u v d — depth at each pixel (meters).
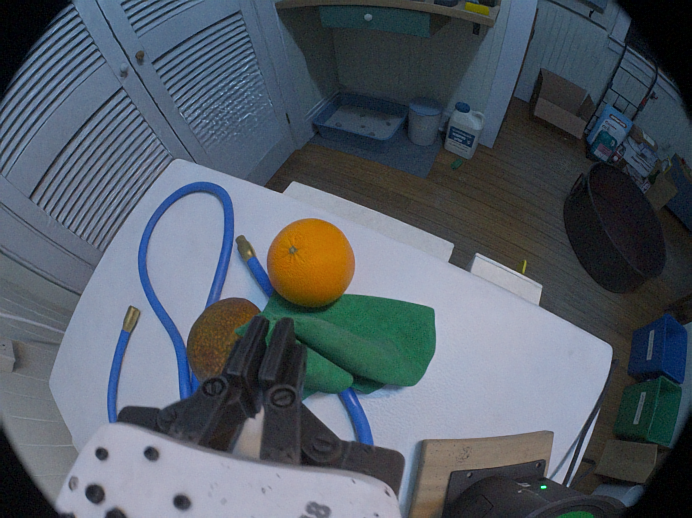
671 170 0.892
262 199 0.312
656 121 0.820
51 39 0.193
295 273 0.191
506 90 1.028
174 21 0.505
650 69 0.564
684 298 0.618
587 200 0.921
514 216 1.204
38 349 0.318
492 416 0.188
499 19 0.711
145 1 0.371
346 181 1.392
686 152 0.696
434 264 0.255
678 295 0.801
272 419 0.074
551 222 1.166
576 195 0.995
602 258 0.880
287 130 1.375
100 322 0.268
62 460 0.167
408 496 0.167
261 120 1.170
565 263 1.062
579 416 0.166
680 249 0.916
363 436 0.187
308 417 0.082
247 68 0.926
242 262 0.279
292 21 0.928
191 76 0.715
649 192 1.094
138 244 0.313
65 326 0.505
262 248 0.283
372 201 1.320
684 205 0.847
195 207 0.323
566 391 0.182
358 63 1.355
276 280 0.201
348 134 1.411
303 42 1.079
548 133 1.464
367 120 1.523
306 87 1.312
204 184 0.321
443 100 1.317
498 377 0.202
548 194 1.241
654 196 1.054
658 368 0.531
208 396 0.079
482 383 0.203
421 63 1.168
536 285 0.240
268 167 1.389
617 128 1.051
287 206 0.303
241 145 1.143
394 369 0.179
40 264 0.447
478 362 0.211
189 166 0.364
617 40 0.624
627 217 1.054
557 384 0.187
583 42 0.875
